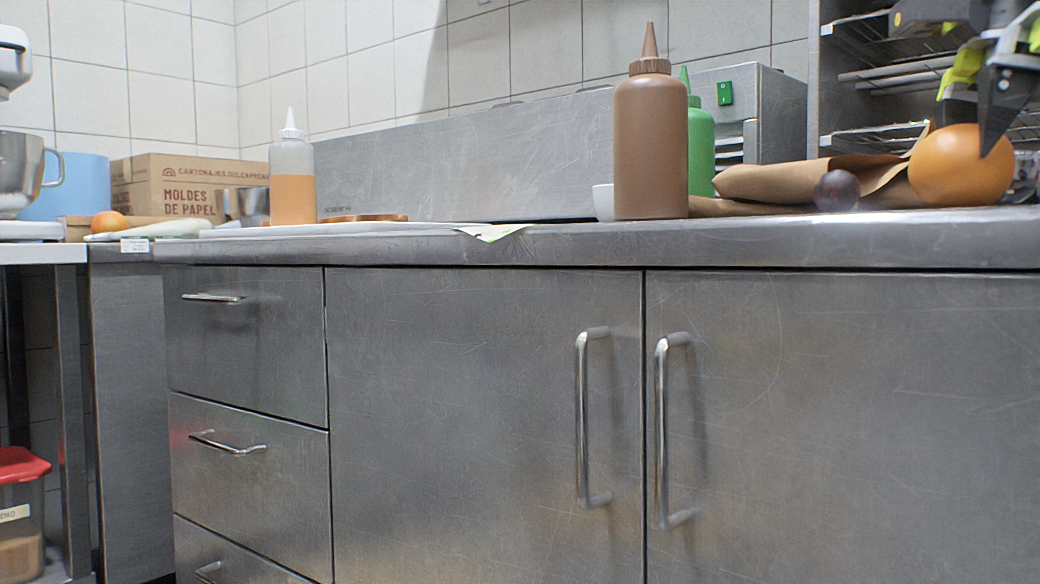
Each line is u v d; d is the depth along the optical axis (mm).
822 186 579
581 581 740
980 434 505
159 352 1597
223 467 1215
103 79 2131
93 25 2107
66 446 1481
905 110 1064
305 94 2187
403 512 917
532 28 1614
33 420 2022
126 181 2008
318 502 1039
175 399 1318
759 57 1289
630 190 690
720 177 706
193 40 2325
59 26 2042
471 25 1733
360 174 1414
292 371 1063
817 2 873
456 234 811
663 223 645
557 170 1104
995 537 503
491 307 799
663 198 682
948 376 516
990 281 496
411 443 899
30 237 1405
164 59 2259
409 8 1870
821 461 577
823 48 887
